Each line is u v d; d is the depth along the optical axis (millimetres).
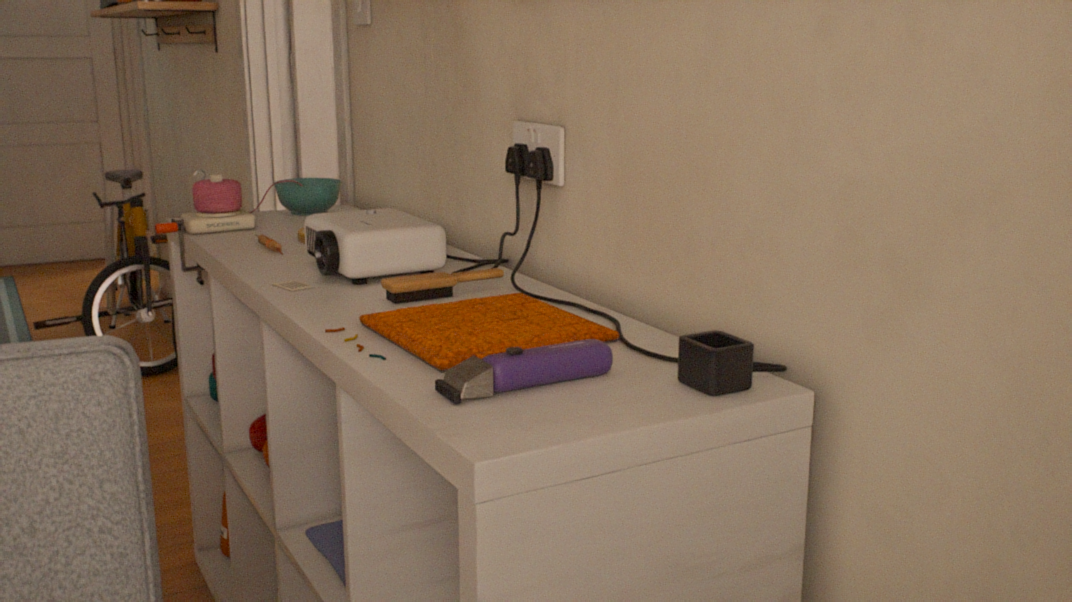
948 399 953
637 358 1188
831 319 1072
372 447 1259
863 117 1002
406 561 1316
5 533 797
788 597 1122
